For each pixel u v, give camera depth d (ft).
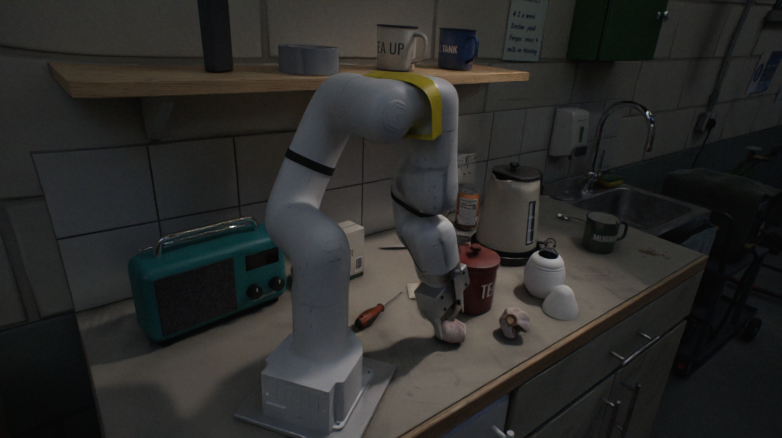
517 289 3.507
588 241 4.179
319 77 2.736
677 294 4.060
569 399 3.304
